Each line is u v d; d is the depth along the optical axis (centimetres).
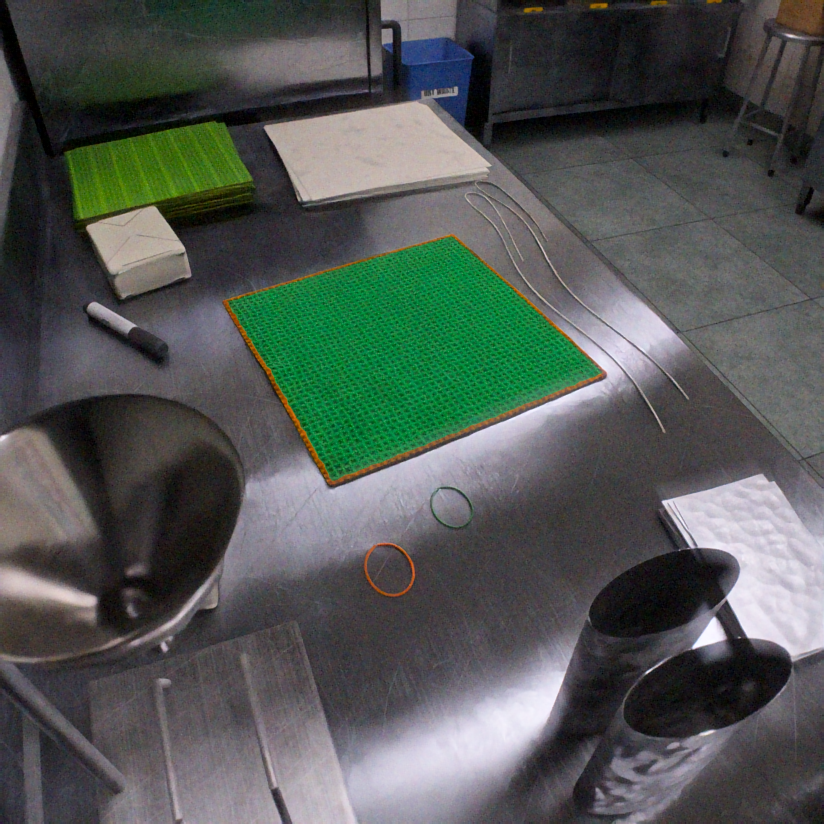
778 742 45.2
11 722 43.2
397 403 68.2
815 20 253.4
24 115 97.9
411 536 57.6
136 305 80.1
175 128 109.6
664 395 69.8
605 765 36.1
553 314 79.2
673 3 281.0
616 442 65.2
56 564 28.6
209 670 48.4
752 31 318.5
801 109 305.5
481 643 50.8
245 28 110.3
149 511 30.2
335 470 62.2
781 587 51.8
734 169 298.1
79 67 105.0
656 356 74.2
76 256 87.7
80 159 102.0
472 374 71.3
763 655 36.0
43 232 91.6
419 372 71.5
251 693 43.6
